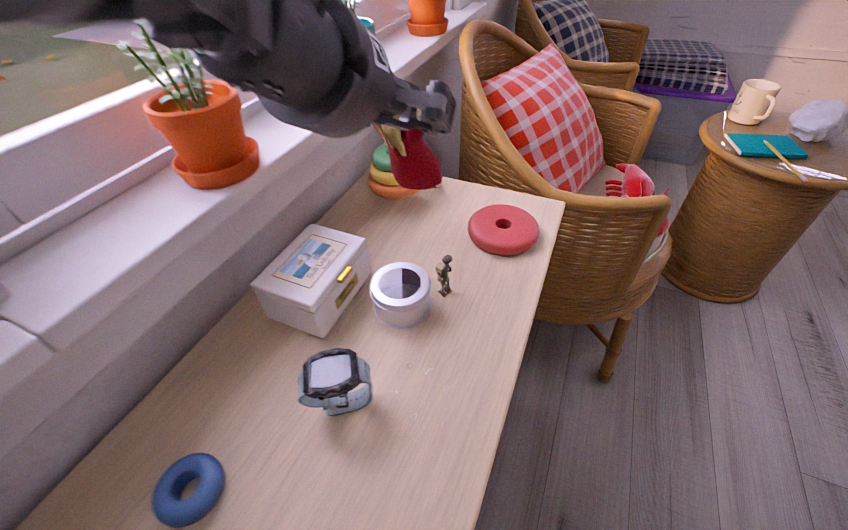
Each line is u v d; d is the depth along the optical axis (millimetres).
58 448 359
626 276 810
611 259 776
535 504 871
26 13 85
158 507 315
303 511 327
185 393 409
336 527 318
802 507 849
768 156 966
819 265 1365
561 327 1214
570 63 1200
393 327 459
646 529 831
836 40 1672
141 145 407
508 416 1017
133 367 408
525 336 445
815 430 965
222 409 394
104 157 378
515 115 815
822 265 1364
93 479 351
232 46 139
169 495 322
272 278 435
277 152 449
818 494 866
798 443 944
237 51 142
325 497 334
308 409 391
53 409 330
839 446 936
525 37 1291
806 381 1058
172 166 394
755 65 1832
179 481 336
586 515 853
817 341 1146
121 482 348
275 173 443
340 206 641
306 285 425
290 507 329
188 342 465
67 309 286
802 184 906
